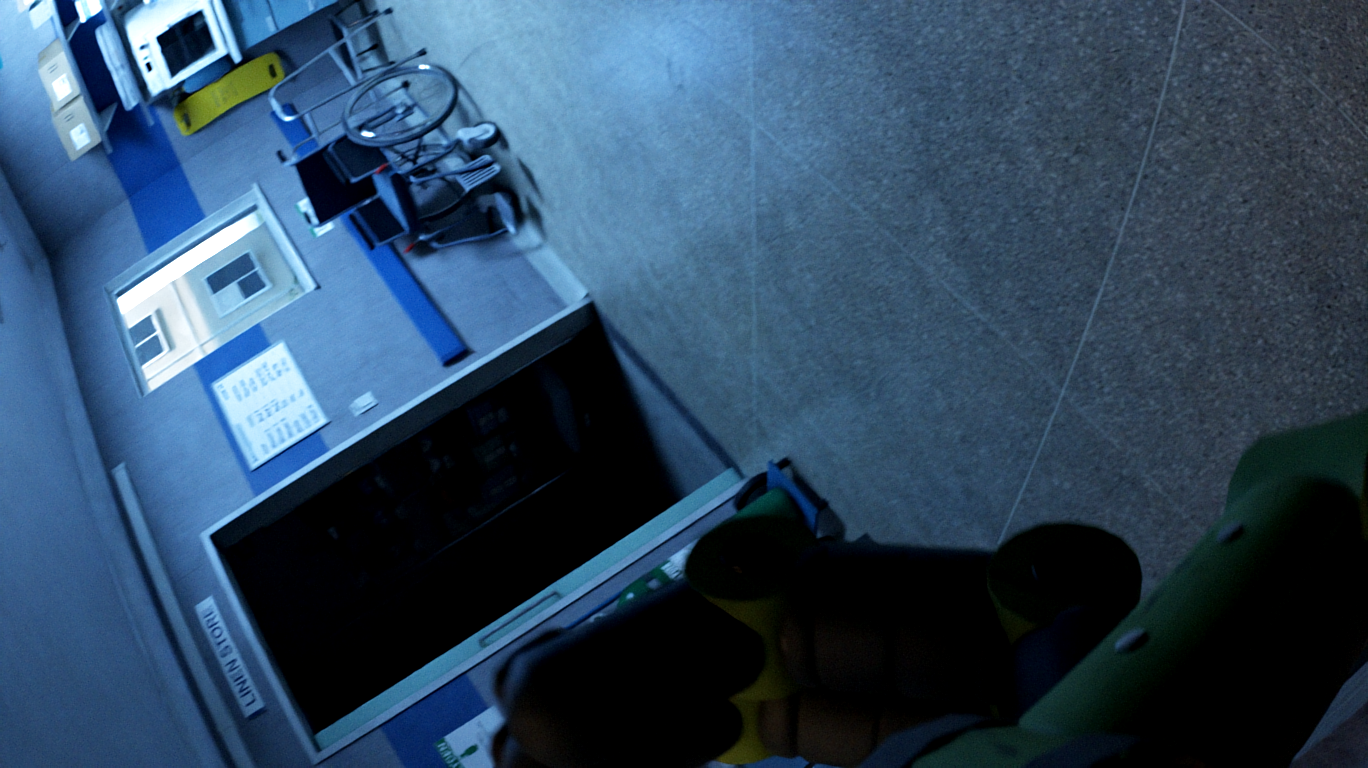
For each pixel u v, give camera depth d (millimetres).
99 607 3701
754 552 108
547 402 5675
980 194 2116
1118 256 1840
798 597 103
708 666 102
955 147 2099
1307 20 1102
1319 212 1316
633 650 101
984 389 2512
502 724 115
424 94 5607
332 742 3908
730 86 2763
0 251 4641
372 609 6652
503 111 4566
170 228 5548
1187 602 60
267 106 6018
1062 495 2441
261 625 6043
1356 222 1241
